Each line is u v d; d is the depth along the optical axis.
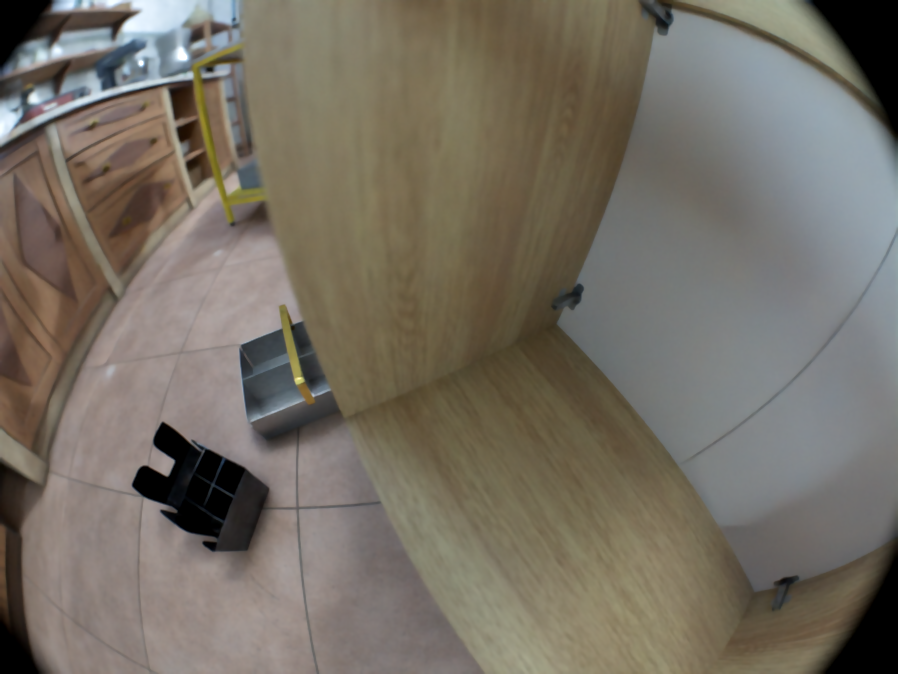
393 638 0.295
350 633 0.294
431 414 0.437
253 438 0.497
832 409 0.103
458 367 0.489
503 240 0.323
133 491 0.359
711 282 0.263
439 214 0.256
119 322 0.673
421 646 0.288
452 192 0.244
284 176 0.164
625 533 0.310
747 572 0.197
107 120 0.417
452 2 0.109
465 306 0.378
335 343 0.307
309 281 0.237
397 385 0.432
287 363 0.529
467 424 0.429
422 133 0.189
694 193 0.239
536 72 0.176
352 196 0.203
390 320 0.326
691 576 0.238
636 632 0.203
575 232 0.382
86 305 0.552
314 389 0.580
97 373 0.525
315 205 0.192
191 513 0.324
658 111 0.223
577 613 0.242
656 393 0.399
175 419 0.492
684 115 0.194
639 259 0.361
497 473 0.380
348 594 0.339
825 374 0.116
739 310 0.233
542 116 0.216
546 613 0.248
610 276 0.423
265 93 0.115
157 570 0.273
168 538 0.325
